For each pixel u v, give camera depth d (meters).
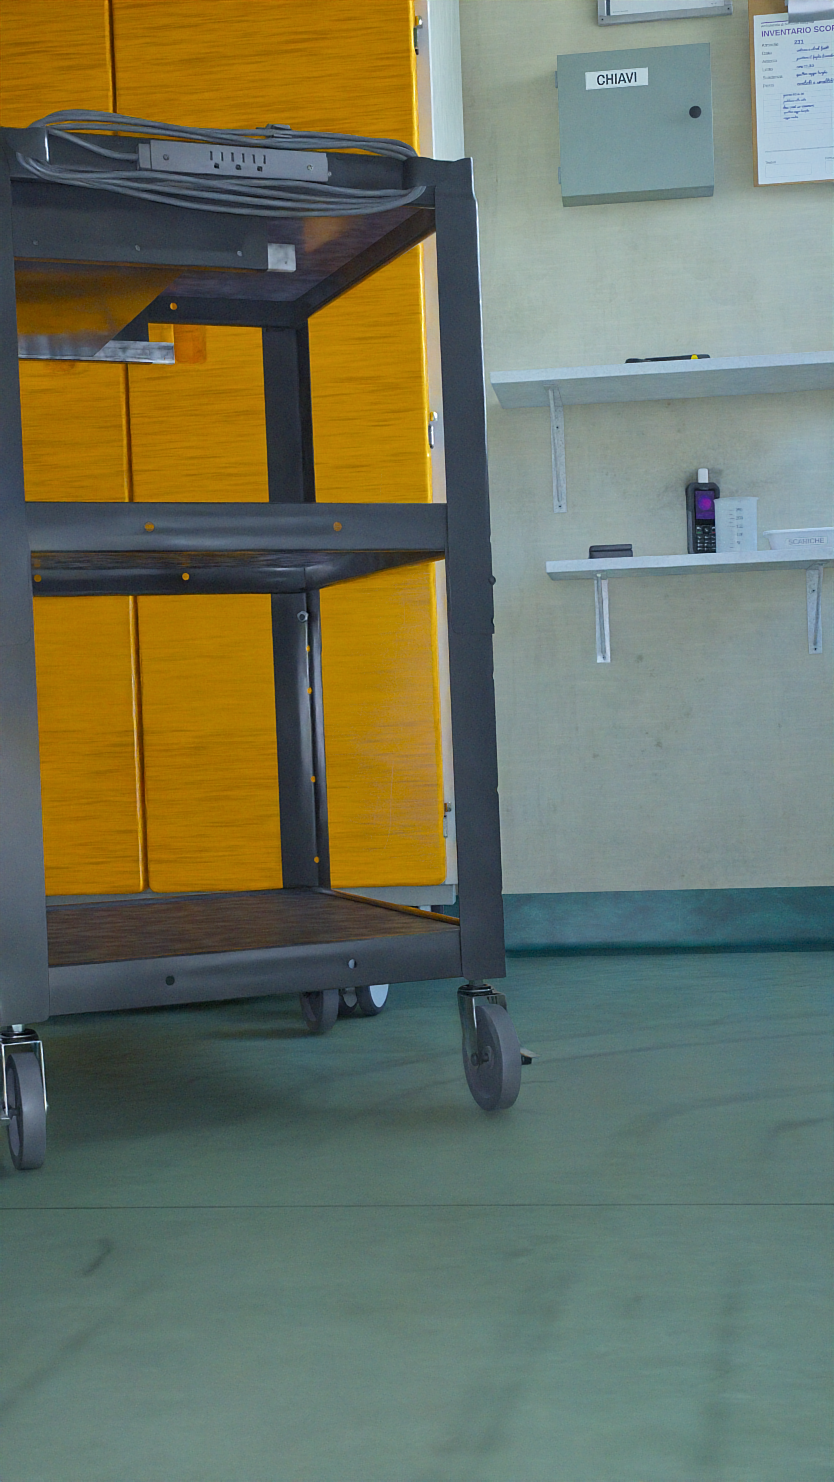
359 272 2.458
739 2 3.409
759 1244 1.557
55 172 1.913
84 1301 1.474
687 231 3.427
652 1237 1.588
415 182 2.055
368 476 2.770
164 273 2.093
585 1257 1.538
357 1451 1.155
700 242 3.424
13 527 1.917
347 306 2.769
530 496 3.470
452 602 2.091
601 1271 1.499
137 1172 1.885
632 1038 2.529
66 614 2.829
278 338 2.718
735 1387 1.238
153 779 2.817
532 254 3.462
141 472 2.811
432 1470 1.122
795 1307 1.395
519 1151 1.911
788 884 3.425
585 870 3.469
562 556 3.465
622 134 3.365
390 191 2.050
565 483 3.459
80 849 2.833
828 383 3.333
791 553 3.198
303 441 2.719
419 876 2.771
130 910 2.542
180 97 2.794
